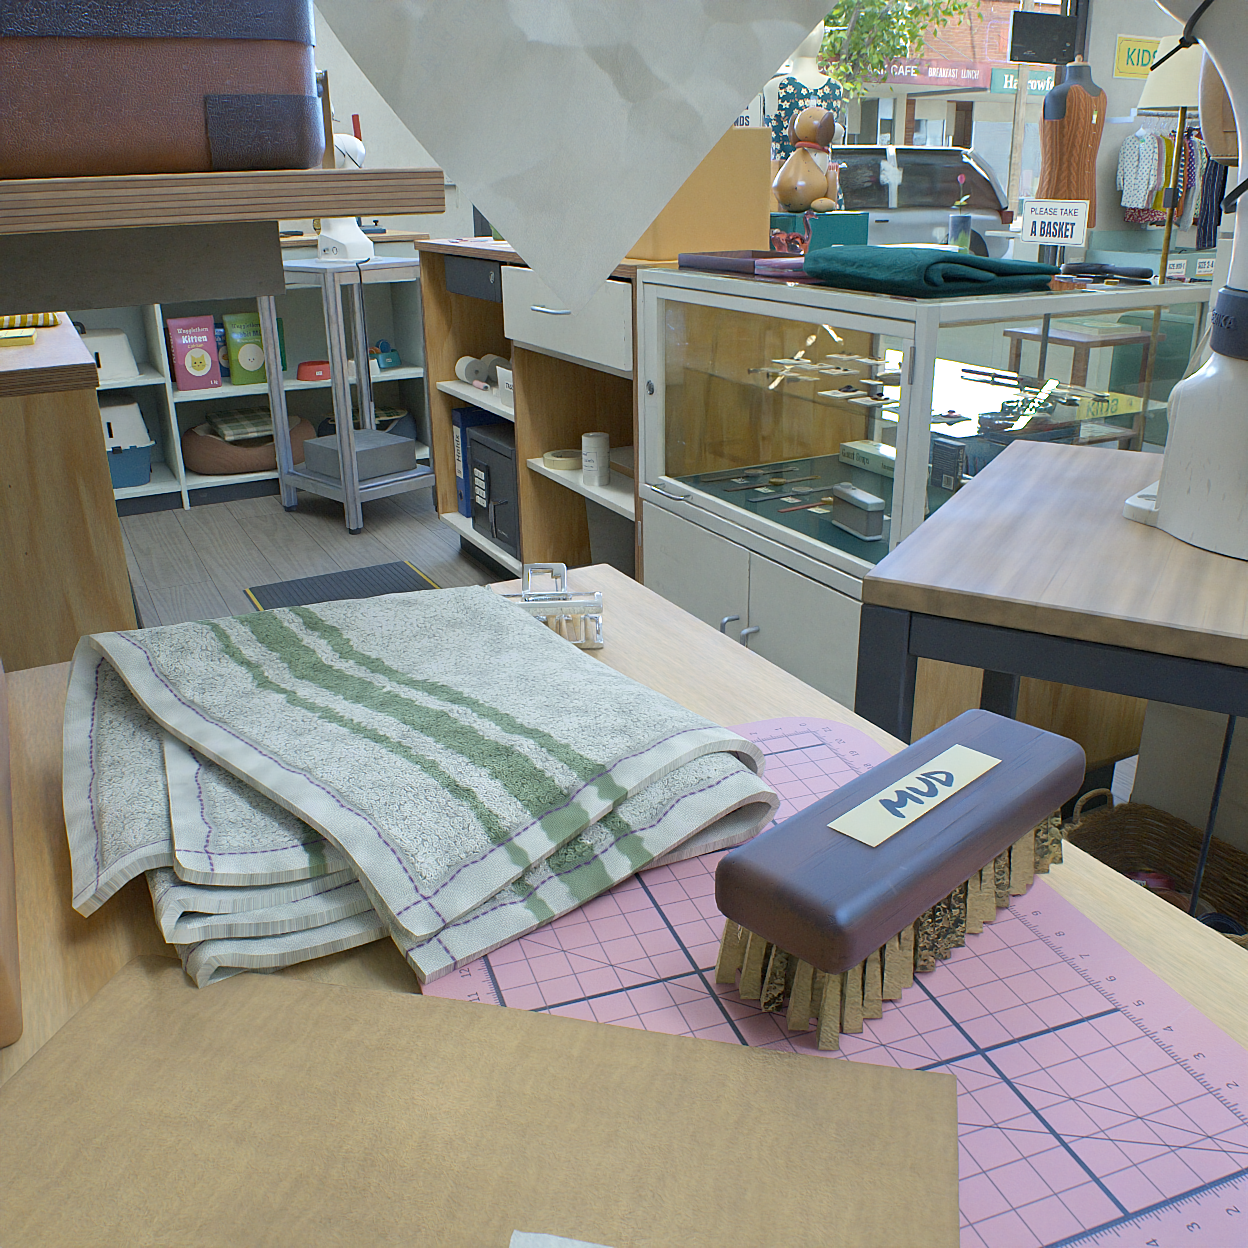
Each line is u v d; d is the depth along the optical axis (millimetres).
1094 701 1907
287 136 532
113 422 3901
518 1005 279
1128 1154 231
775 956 269
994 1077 253
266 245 584
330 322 3456
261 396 4475
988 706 962
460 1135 236
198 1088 252
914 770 304
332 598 3128
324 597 3136
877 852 268
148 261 561
